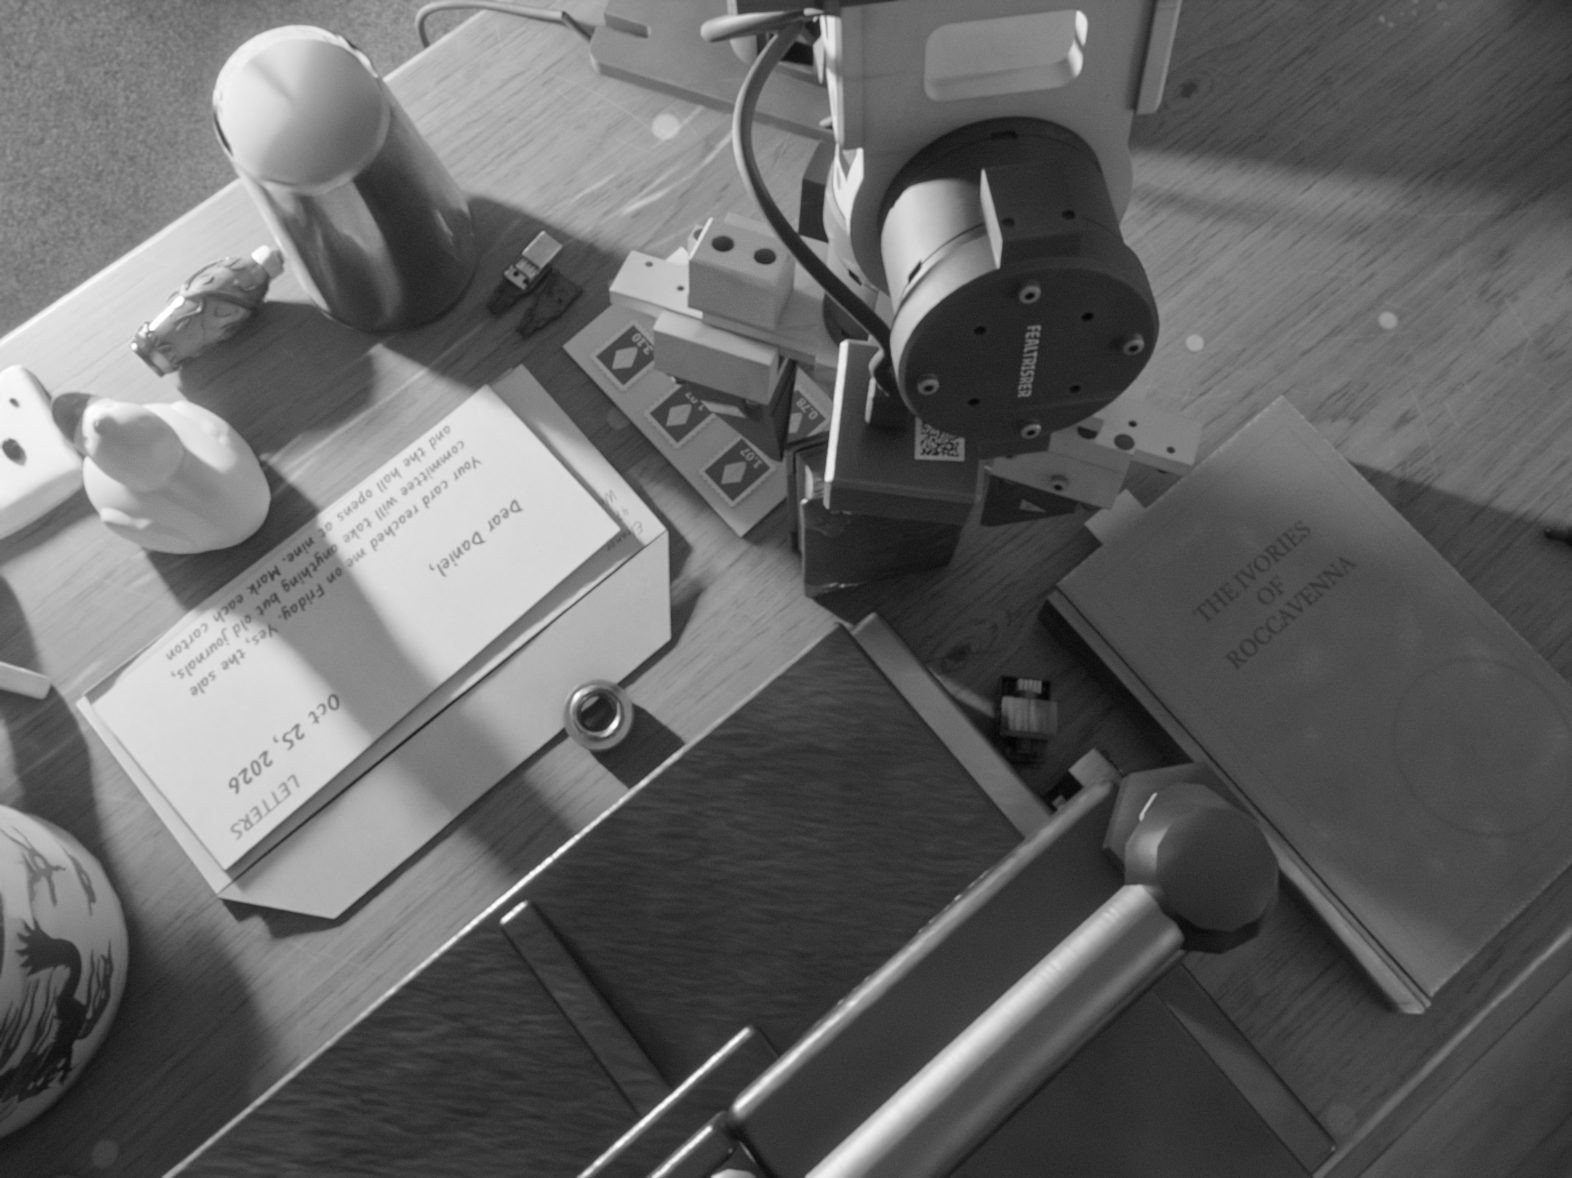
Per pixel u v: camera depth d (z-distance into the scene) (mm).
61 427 612
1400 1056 606
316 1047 607
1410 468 672
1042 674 647
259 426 678
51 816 632
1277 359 686
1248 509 636
